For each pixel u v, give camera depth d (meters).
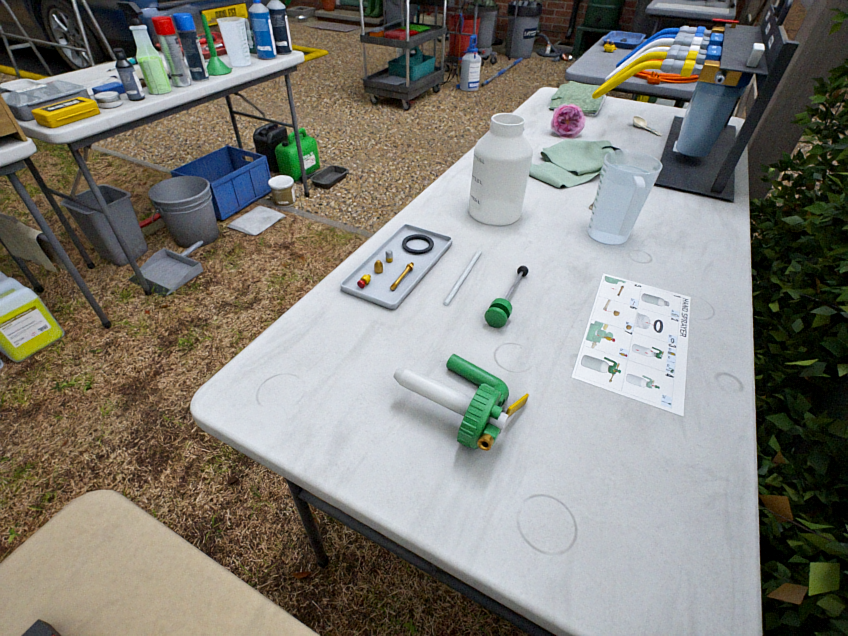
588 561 0.493
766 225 1.343
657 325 0.774
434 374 0.686
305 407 0.637
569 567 0.488
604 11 4.793
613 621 0.452
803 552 0.711
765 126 1.569
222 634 0.438
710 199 1.117
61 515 0.520
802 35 1.449
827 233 0.980
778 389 1.104
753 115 0.996
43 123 1.392
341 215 2.476
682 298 0.829
